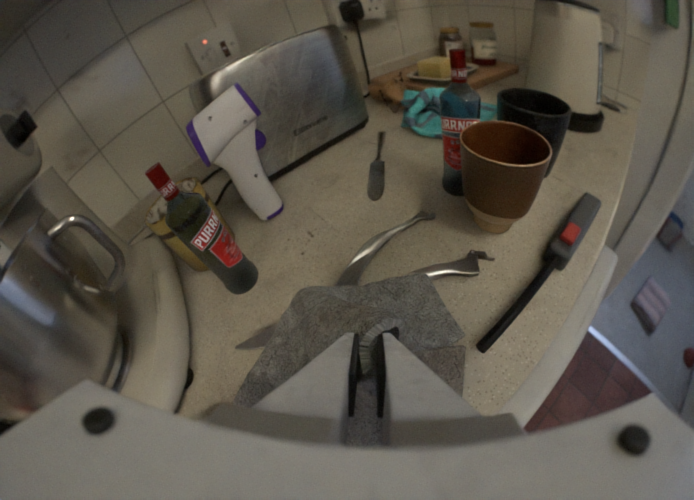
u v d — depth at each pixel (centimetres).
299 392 6.7
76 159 32.3
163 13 26.9
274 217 34.2
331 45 30.8
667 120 22.4
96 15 19.5
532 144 18.0
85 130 30.8
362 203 30.9
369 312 13.5
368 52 53.6
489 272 21.0
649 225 40.1
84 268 16.2
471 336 18.4
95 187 37.6
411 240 25.6
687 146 19.6
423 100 35.7
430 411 5.6
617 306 81.0
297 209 33.8
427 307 19.8
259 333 22.8
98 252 26.7
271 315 24.8
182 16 29.3
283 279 27.2
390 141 38.4
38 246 11.4
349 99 37.8
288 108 33.4
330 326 14.3
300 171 39.8
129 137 37.2
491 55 46.2
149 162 42.4
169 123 40.6
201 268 30.8
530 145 18.3
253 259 30.4
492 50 45.1
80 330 14.1
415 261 24.0
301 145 38.1
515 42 46.6
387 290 20.5
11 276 8.7
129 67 29.7
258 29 38.4
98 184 37.7
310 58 30.4
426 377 7.2
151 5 24.6
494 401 15.0
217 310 27.2
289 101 32.9
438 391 6.4
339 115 38.5
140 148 39.8
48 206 19.4
